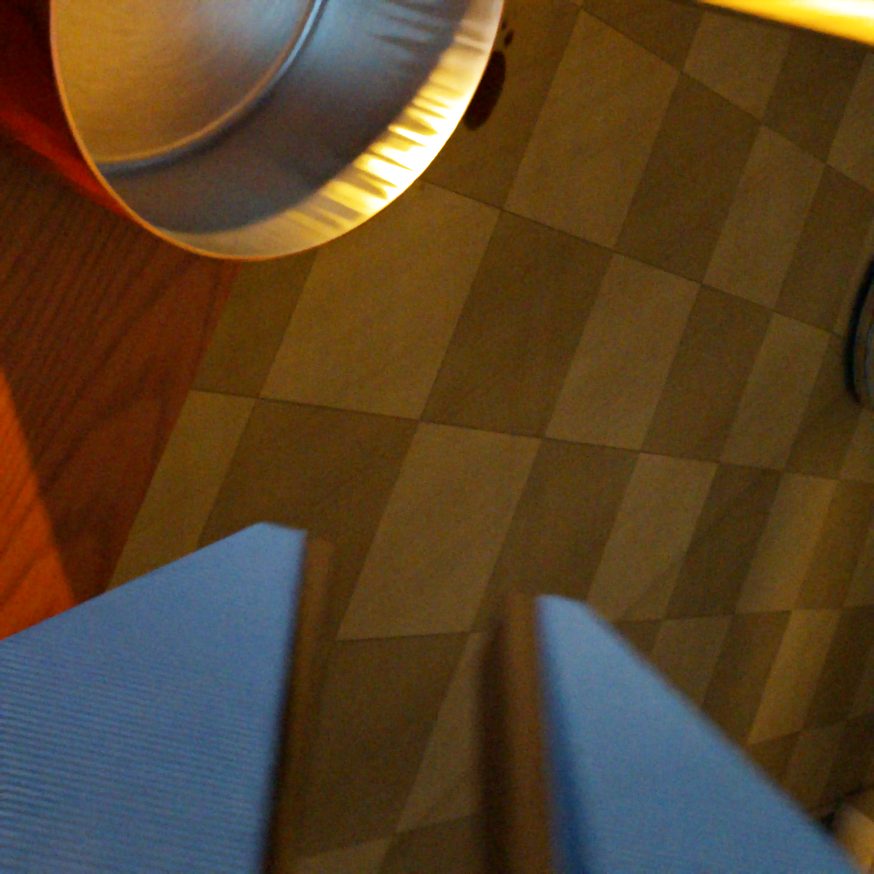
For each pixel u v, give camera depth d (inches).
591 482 84.38
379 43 18.31
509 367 74.78
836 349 110.07
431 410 70.17
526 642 2.65
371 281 64.40
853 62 100.78
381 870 75.73
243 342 58.80
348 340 64.04
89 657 2.12
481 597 77.59
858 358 110.10
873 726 139.09
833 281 106.64
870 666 134.21
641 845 2.13
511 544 78.83
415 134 17.13
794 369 104.52
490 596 78.31
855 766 137.35
